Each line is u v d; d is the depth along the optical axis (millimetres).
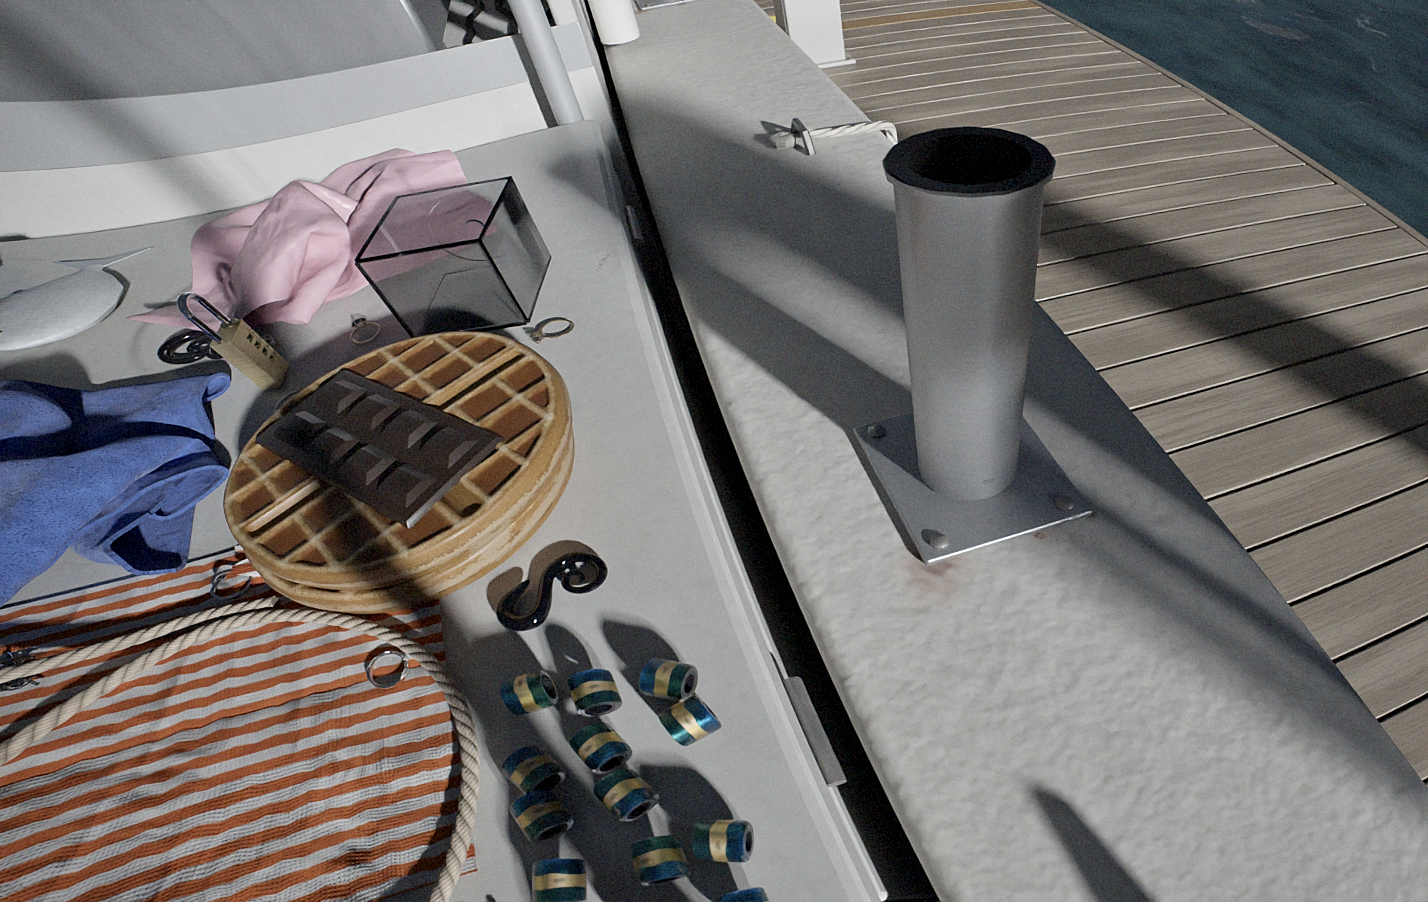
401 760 276
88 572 333
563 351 435
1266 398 1704
